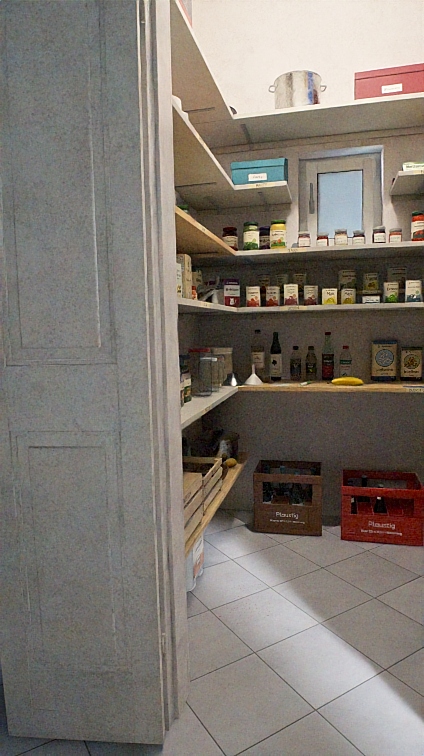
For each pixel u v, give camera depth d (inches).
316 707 53.57
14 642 48.30
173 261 50.24
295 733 50.10
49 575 47.40
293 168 102.87
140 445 45.14
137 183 42.59
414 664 59.99
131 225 43.03
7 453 46.14
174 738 49.83
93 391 44.91
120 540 46.49
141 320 43.88
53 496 46.47
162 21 46.41
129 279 43.56
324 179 103.96
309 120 92.21
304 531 98.68
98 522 46.43
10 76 42.49
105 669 48.09
